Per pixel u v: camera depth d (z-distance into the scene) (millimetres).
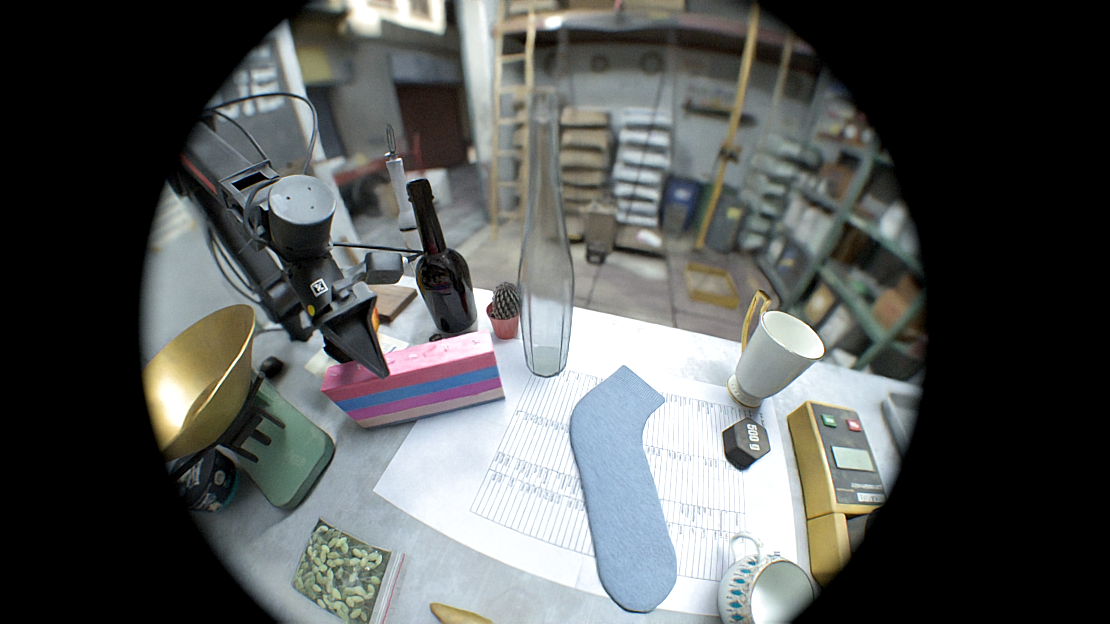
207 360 183
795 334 246
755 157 1973
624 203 2513
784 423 262
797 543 159
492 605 161
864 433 187
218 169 162
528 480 249
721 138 2167
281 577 149
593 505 221
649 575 167
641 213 2539
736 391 296
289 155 749
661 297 1814
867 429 223
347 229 1159
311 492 224
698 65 1759
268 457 222
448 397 287
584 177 2467
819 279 1371
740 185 2405
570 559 190
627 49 1896
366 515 215
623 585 163
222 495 179
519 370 358
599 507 219
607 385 325
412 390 260
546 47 2109
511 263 2234
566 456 267
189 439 101
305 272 211
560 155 2434
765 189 1847
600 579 172
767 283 1943
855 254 1132
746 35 1036
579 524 214
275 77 554
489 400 316
